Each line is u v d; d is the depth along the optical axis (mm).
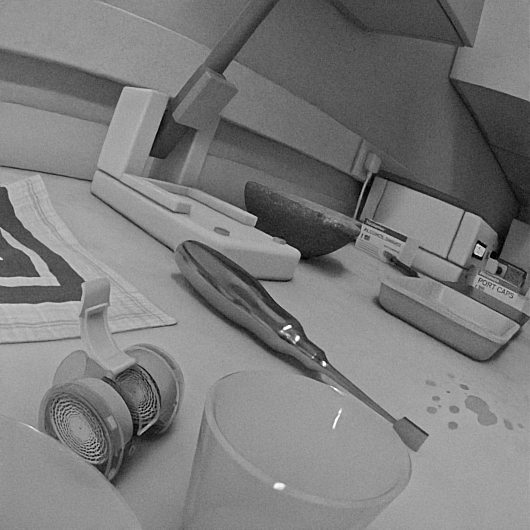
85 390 91
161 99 388
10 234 230
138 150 398
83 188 459
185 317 223
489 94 1097
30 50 354
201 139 447
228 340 215
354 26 767
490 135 1525
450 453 171
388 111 988
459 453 173
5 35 322
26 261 197
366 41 814
